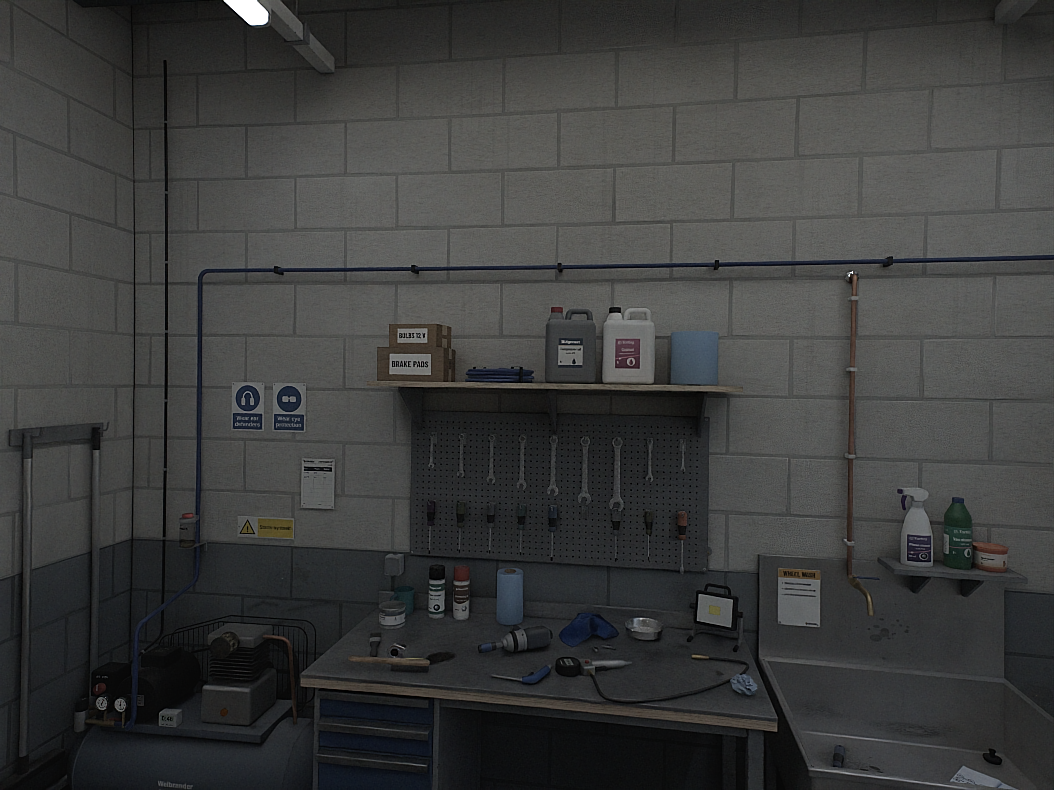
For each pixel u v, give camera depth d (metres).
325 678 2.143
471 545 2.726
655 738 2.634
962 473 2.449
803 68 2.524
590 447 2.644
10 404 2.423
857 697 2.459
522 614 2.621
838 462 2.516
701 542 2.578
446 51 2.743
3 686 2.430
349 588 2.834
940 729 2.417
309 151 2.844
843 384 2.511
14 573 2.455
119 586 2.931
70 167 2.657
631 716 2.038
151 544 2.981
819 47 2.515
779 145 2.540
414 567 2.787
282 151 2.863
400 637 2.460
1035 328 2.407
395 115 2.783
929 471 2.466
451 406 2.755
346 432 2.831
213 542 2.934
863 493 2.503
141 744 2.538
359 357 2.817
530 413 2.681
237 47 2.891
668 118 2.604
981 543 2.393
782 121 2.538
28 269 2.485
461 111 2.737
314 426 2.853
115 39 2.879
